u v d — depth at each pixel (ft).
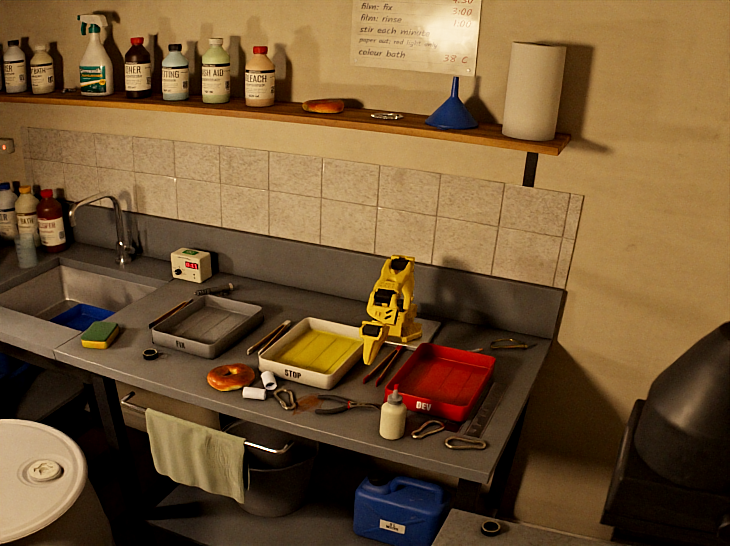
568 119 4.929
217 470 4.849
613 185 5.033
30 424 5.116
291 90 5.650
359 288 6.243
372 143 5.615
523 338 5.769
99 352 5.251
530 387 5.073
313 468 7.154
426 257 5.906
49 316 6.852
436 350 5.351
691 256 5.043
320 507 6.591
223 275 6.703
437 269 5.859
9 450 4.777
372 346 4.743
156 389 4.940
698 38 4.282
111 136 6.571
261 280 6.624
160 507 6.422
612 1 4.388
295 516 6.449
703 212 4.853
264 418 4.637
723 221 4.821
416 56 5.115
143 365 5.118
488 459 4.269
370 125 4.913
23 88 6.366
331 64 5.411
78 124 6.686
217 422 7.981
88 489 4.776
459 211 5.595
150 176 6.615
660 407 1.904
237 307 5.909
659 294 5.286
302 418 4.613
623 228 5.158
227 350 5.396
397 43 5.118
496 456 4.299
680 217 4.941
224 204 6.434
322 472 7.100
